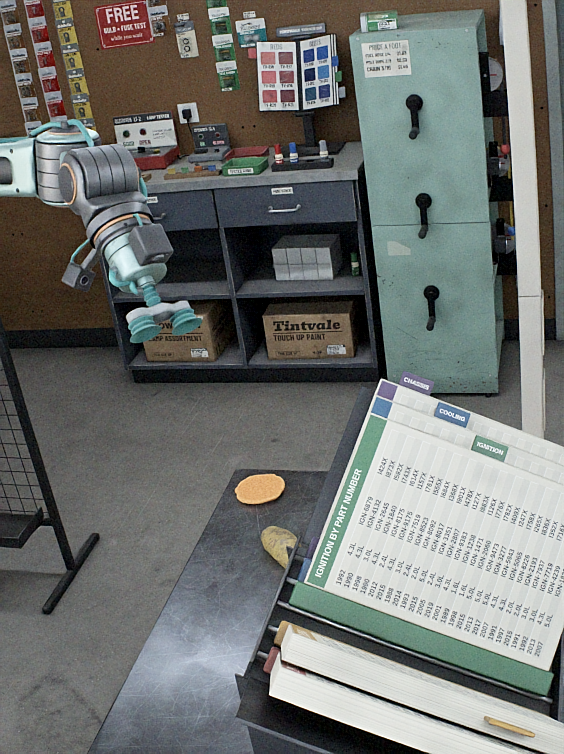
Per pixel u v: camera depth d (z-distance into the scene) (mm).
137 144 4008
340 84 3760
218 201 3655
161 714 1133
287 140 3930
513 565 1032
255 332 4109
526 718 754
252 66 3810
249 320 4032
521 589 1025
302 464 3468
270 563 1374
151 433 3823
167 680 1185
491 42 3531
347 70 3725
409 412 1101
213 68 3852
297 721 799
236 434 3725
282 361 3987
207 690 1161
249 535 1441
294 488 1538
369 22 3193
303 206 3581
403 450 1061
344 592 1021
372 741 826
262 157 3659
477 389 3701
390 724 726
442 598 1022
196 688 1166
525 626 1015
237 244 3887
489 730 752
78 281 1015
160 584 2957
